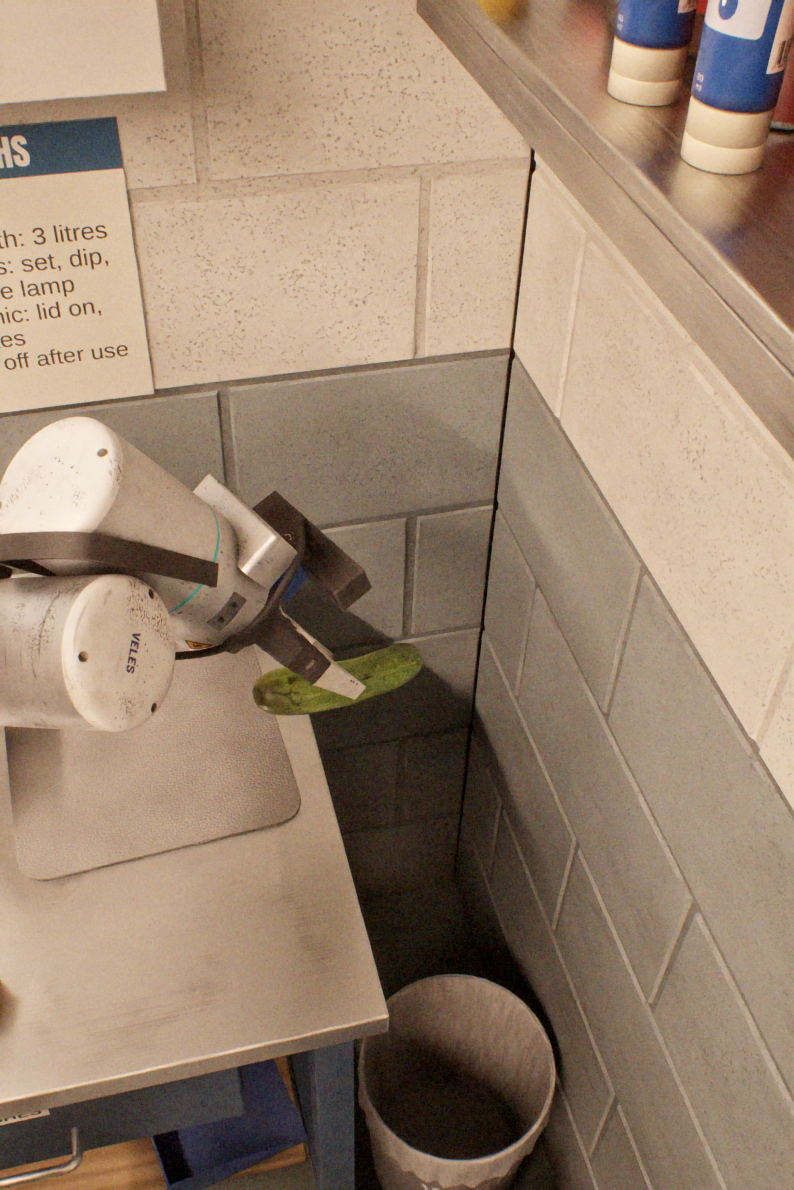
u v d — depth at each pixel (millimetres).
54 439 725
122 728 712
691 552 953
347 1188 1350
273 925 1052
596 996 1383
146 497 724
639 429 1015
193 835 1115
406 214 1167
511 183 1173
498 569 1508
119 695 704
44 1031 971
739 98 393
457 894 2082
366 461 1375
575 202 1072
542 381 1235
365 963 1027
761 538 838
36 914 1052
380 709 1701
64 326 1151
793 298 347
